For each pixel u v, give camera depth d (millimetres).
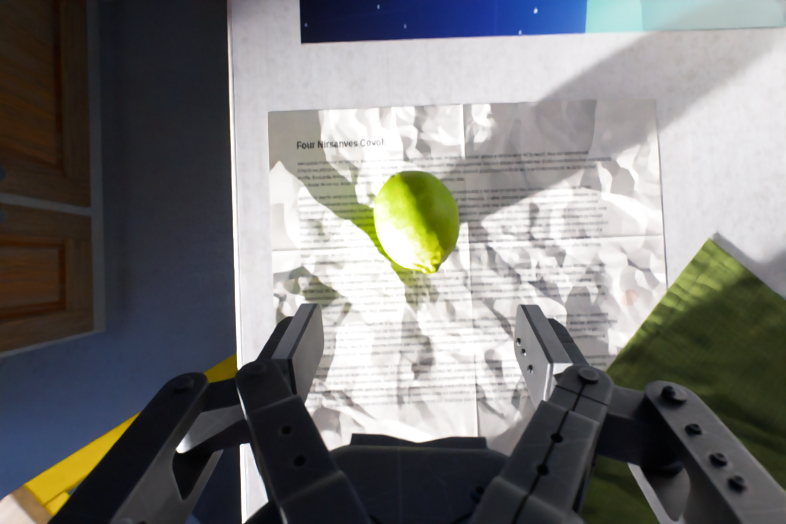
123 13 1216
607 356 299
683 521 85
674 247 301
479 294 299
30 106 944
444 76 302
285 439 83
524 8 303
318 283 297
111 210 1203
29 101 942
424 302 298
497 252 299
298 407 91
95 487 79
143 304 1198
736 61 305
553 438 83
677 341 298
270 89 300
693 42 305
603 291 300
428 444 89
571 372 107
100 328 1173
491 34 302
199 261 1202
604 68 304
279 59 301
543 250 300
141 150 1207
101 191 1199
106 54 1213
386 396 296
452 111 301
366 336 297
